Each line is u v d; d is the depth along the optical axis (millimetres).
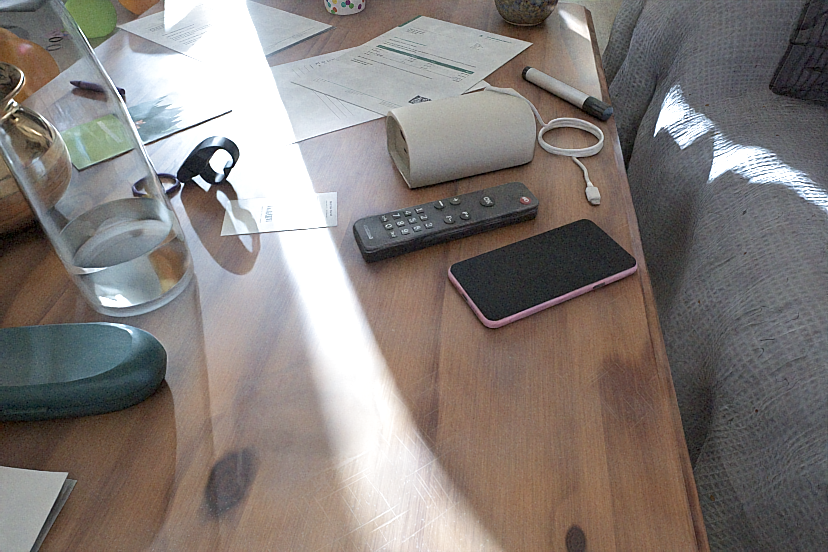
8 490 339
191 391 398
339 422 378
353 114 682
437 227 498
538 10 846
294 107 698
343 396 392
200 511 336
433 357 416
